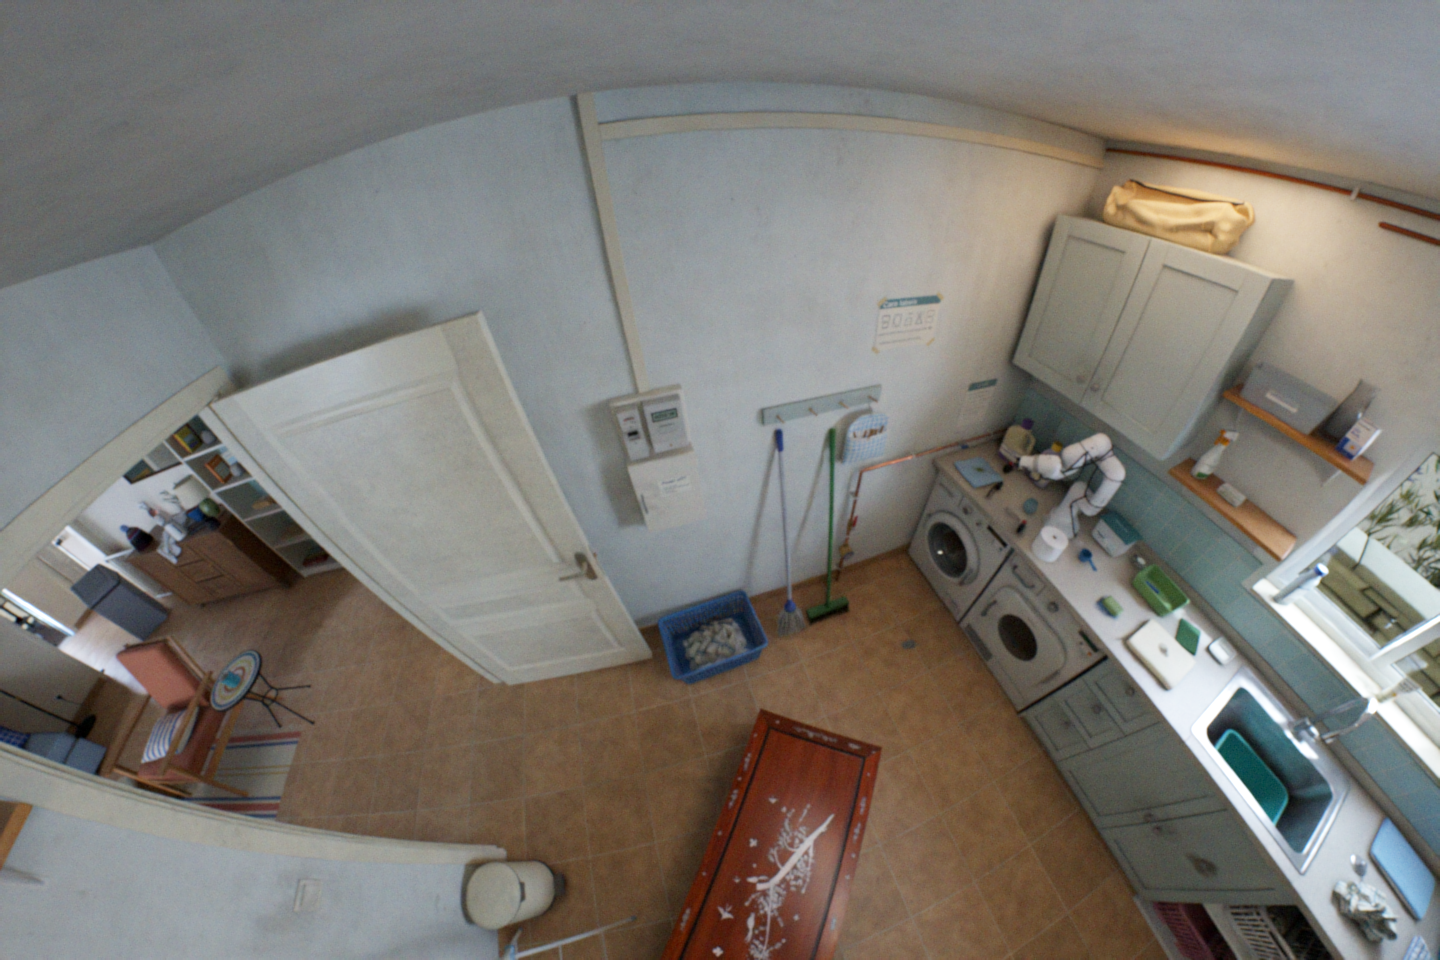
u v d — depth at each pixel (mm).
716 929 934
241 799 1247
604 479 1465
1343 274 535
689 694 1975
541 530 1309
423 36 289
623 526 1652
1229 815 640
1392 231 389
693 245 1036
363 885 671
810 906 975
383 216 728
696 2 357
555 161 798
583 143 791
